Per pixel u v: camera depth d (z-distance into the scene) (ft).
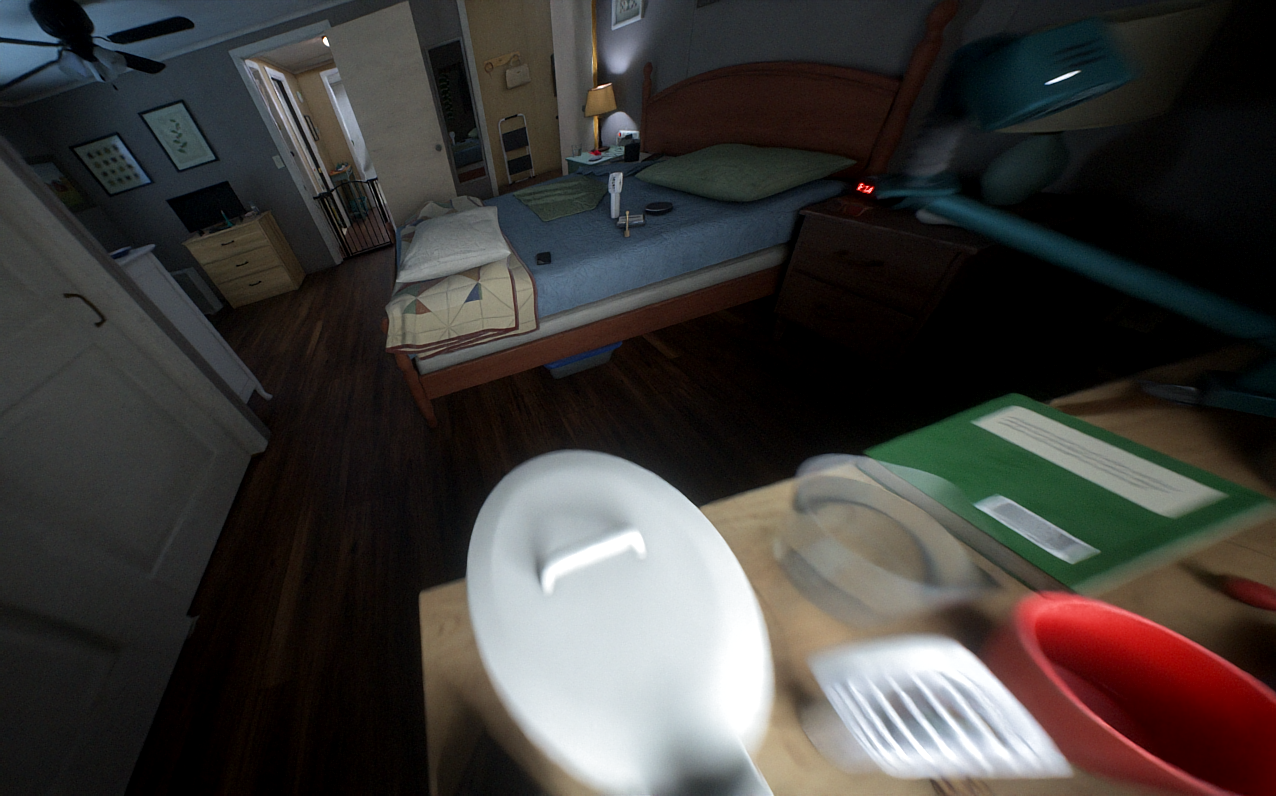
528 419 4.951
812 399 4.125
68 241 3.696
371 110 10.355
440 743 1.161
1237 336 1.113
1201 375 1.236
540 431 4.735
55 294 3.605
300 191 11.442
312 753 2.797
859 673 0.698
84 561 3.159
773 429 3.956
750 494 1.520
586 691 0.634
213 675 3.405
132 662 3.180
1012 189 2.919
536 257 4.775
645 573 0.750
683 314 4.831
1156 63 2.225
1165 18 2.138
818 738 0.946
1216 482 1.120
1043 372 3.497
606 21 8.151
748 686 0.598
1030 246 1.249
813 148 4.675
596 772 0.568
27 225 3.461
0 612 2.524
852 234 3.602
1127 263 1.165
